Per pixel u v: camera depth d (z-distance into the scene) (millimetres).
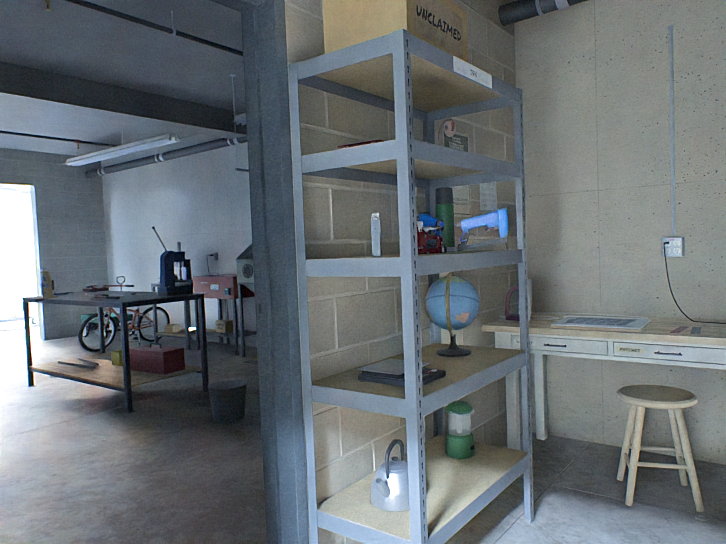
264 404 2018
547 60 3386
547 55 3385
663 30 3012
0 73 4571
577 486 2773
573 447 3293
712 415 2983
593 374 3336
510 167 2274
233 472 3123
